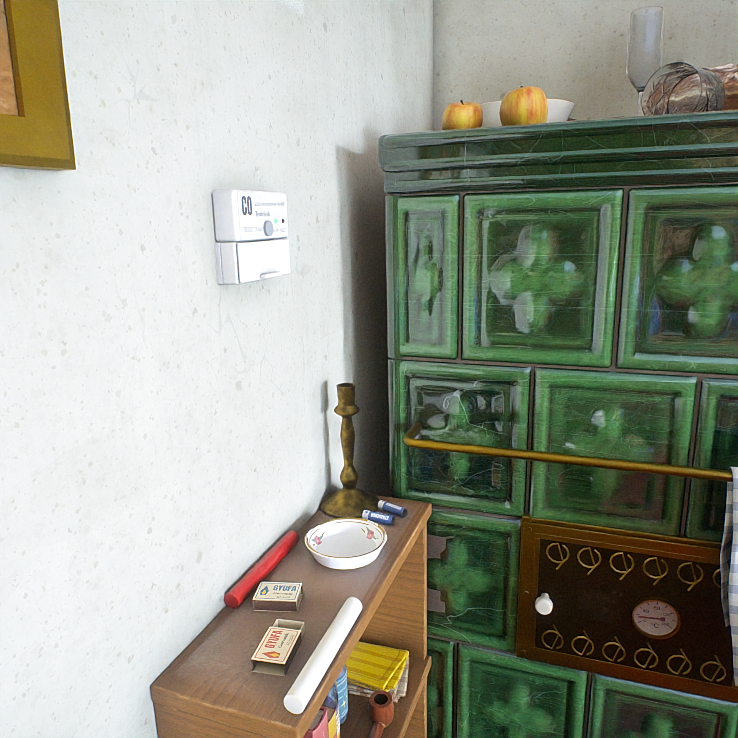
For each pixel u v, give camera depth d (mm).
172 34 582
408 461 1009
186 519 652
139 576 587
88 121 495
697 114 743
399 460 1006
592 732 1003
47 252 466
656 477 875
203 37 627
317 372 939
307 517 938
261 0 725
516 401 918
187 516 653
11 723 460
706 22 1235
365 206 1085
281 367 830
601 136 785
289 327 844
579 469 912
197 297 646
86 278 504
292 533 860
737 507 760
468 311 909
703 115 739
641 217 800
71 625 511
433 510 1013
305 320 889
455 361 941
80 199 492
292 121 815
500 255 880
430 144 860
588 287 847
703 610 884
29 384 458
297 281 858
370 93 1074
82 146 491
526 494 952
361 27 1017
